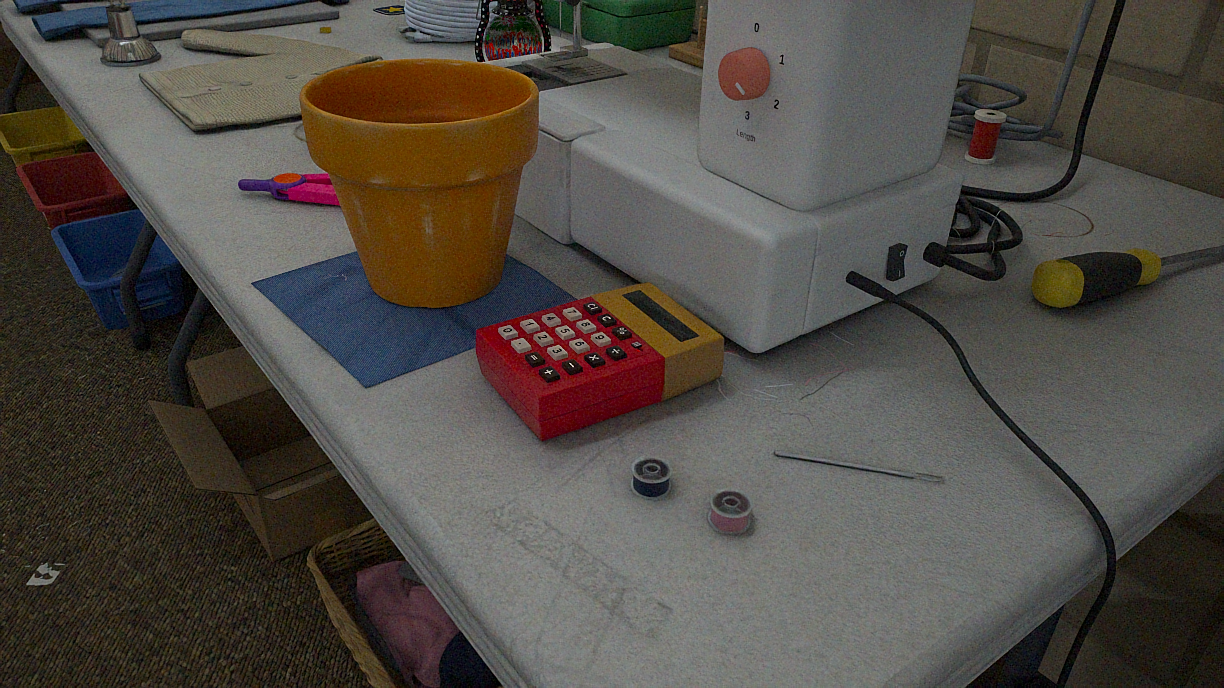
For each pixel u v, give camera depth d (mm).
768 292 516
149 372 1815
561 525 424
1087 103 789
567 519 428
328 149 518
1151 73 830
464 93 618
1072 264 598
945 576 404
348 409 496
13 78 2737
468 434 480
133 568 1377
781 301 526
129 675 1217
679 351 496
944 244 610
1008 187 794
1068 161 853
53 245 2269
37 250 2244
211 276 632
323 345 544
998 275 601
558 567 402
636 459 448
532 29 953
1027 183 804
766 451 475
